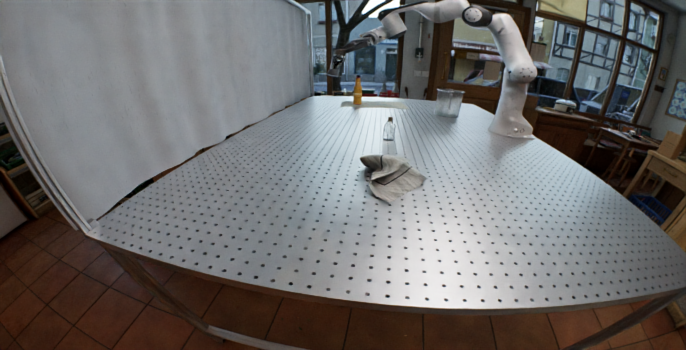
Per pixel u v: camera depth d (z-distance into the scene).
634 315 0.285
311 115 1.215
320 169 0.617
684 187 0.662
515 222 0.394
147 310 0.938
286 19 1.212
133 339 0.776
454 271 0.305
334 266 0.326
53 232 1.399
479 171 0.596
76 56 0.313
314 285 0.296
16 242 1.215
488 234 0.375
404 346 0.823
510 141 0.847
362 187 0.529
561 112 2.188
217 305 1.017
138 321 0.871
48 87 0.274
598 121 2.381
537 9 1.777
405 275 0.306
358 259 0.338
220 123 0.840
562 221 0.383
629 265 0.249
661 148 0.860
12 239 1.236
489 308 0.243
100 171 0.428
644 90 1.860
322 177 0.576
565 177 0.557
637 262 0.249
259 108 1.110
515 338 0.770
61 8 0.234
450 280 0.291
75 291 0.952
